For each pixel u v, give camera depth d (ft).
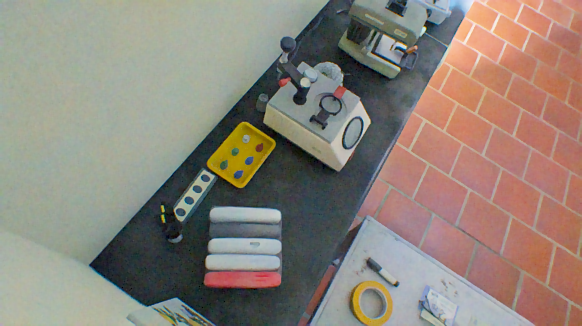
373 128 3.188
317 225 2.692
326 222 2.717
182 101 2.081
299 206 2.728
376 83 3.424
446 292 3.194
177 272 2.357
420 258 3.282
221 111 2.792
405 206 5.916
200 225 2.516
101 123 1.522
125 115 1.646
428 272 3.240
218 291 2.358
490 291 5.579
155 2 1.379
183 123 2.278
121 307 1.564
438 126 6.799
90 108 1.404
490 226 6.082
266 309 2.370
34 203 1.446
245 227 2.406
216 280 2.230
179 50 1.730
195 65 1.964
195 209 2.539
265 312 2.361
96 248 2.227
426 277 3.216
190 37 1.750
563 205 6.596
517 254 5.956
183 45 1.736
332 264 4.828
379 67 3.387
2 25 0.924
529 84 7.821
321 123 2.575
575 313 5.714
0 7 0.894
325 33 3.570
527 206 6.417
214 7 1.787
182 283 2.335
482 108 7.234
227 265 2.281
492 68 7.806
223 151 2.764
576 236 6.352
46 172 1.399
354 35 3.346
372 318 2.892
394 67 3.318
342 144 2.692
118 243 2.360
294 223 2.662
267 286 2.301
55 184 1.492
